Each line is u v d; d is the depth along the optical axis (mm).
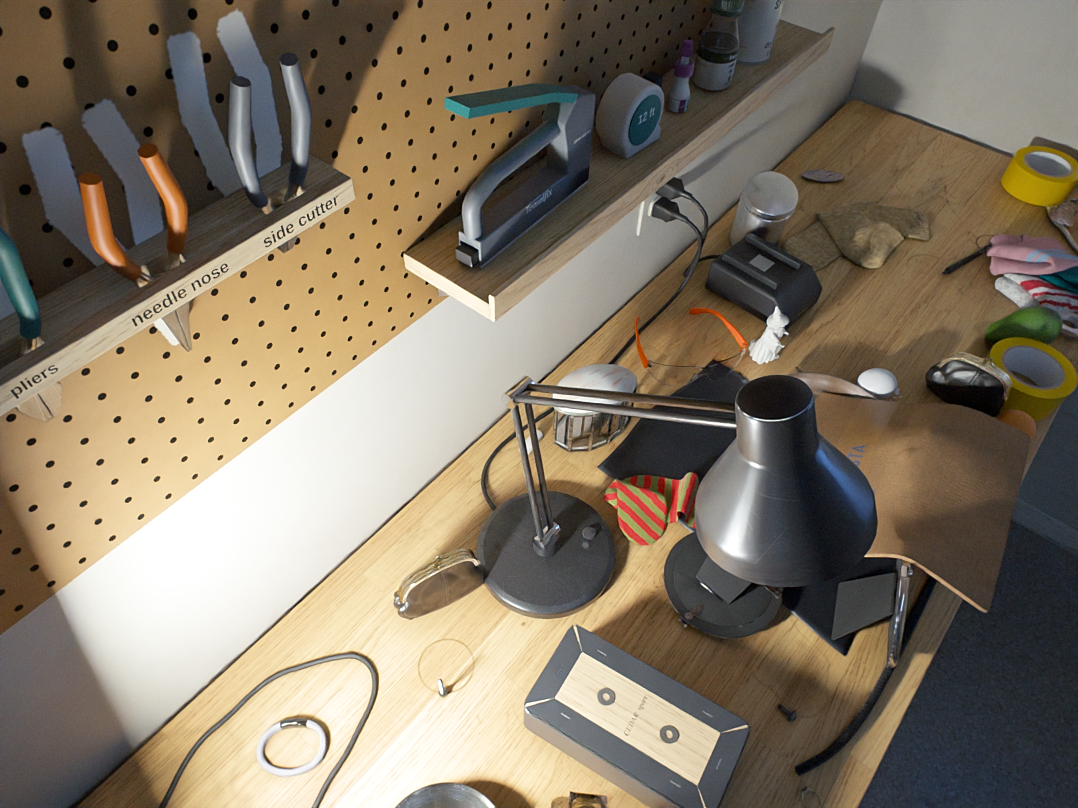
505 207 697
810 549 531
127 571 664
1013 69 1428
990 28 1412
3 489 501
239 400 632
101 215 410
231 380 613
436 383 912
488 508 978
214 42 457
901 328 1199
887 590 832
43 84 397
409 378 859
